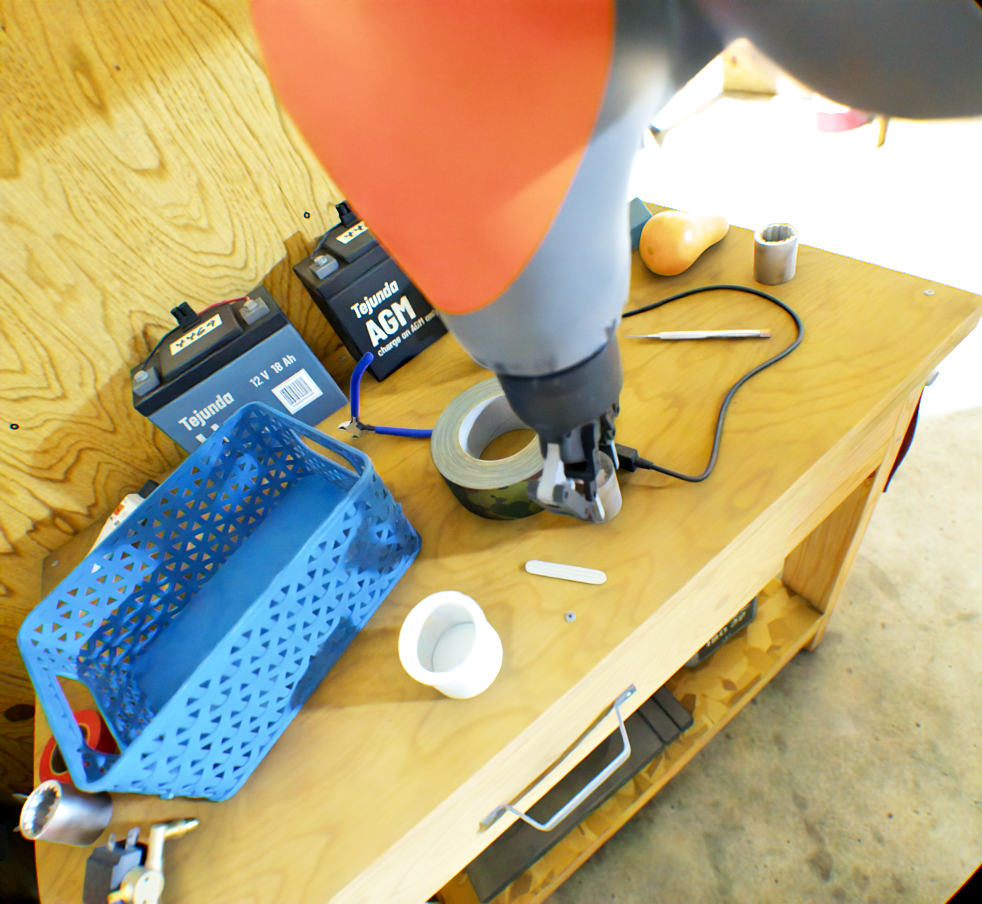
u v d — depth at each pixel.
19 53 0.431
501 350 0.254
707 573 0.386
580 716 0.408
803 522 0.539
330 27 0.145
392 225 0.201
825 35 0.068
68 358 0.569
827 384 0.440
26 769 0.807
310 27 0.149
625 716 0.480
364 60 0.146
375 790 0.356
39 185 0.484
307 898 0.328
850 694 1.015
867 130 2.198
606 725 0.462
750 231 0.603
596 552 0.415
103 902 0.330
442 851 0.398
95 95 0.474
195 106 0.519
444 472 0.454
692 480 0.417
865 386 0.427
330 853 0.340
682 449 0.448
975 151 1.846
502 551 0.444
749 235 0.599
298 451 0.548
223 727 0.358
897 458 0.713
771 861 0.901
